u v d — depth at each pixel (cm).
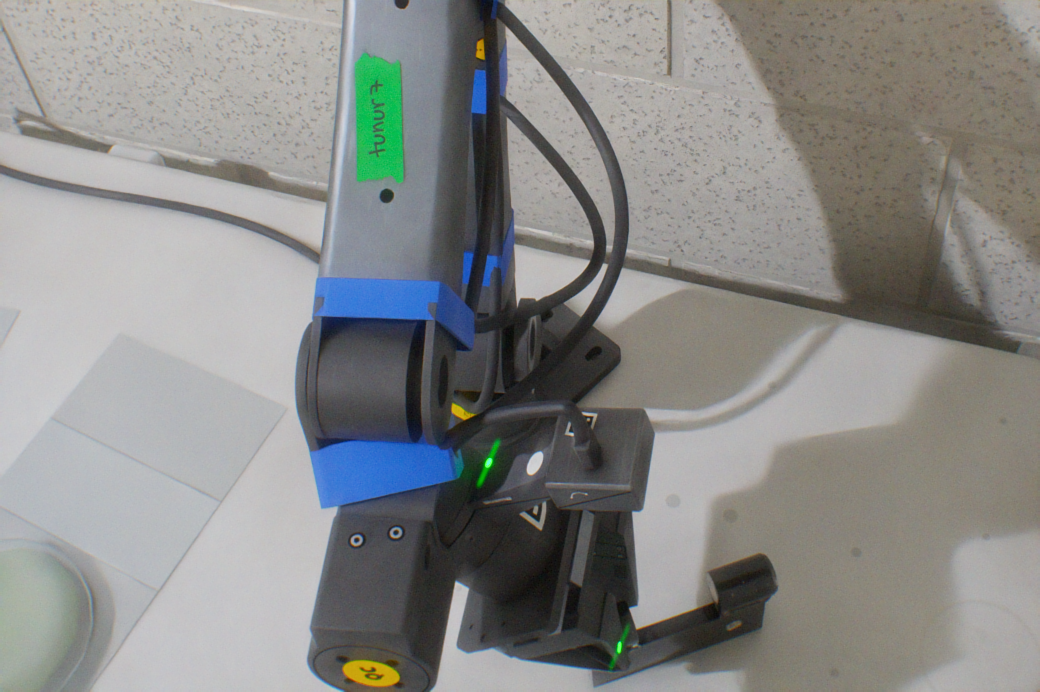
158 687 83.3
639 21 97.2
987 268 104.9
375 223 62.4
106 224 107.8
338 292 61.5
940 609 83.9
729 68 97.8
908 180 100.6
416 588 61.3
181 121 123.5
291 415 95.6
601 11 97.6
